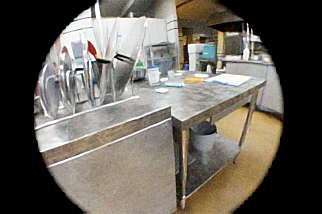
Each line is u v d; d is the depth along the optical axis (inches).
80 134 8.81
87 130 9.28
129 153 11.41
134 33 14.60
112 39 13.21
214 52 89.90
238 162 40.64
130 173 12.50
